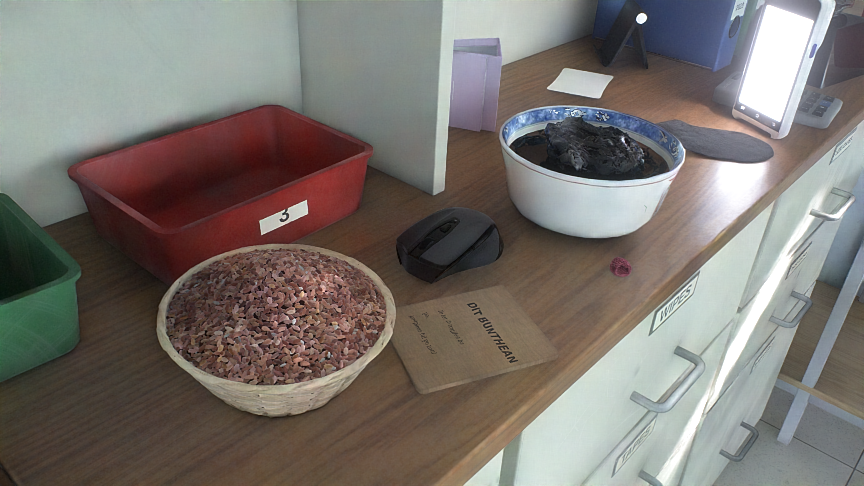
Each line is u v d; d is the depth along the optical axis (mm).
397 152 735
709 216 717
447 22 637
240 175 728
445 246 595
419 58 666
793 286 1210
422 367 507
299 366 422
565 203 619
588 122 735
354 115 759
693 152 844
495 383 502
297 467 433
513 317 559
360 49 715
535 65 1081
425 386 491
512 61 1093
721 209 730
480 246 614
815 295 1853
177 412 466
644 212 634
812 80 1055
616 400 681
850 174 1191
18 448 436
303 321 433
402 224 676
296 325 427
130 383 485
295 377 418
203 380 409
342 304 453
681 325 754
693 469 1176
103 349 512
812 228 1124
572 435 621
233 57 722
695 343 835
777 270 1059
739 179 790
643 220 644
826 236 1264
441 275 593
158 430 452
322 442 450
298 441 450
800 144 878
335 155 693
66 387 480
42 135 613
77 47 606
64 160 635
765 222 860
